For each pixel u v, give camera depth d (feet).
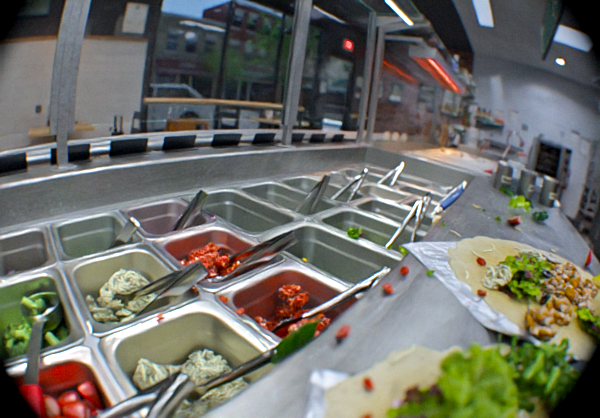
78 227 1.585
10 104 5.397
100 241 1.730
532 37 8.965
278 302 1.493
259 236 1.781
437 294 0.864
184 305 1.087
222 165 2.641
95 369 0.659
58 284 0.968
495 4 7.757
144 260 1.417
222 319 1.052
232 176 2.772
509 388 0.357
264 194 2.959
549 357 0.429
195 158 2.394
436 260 1.098
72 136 7.607
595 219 8.411
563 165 11.312
